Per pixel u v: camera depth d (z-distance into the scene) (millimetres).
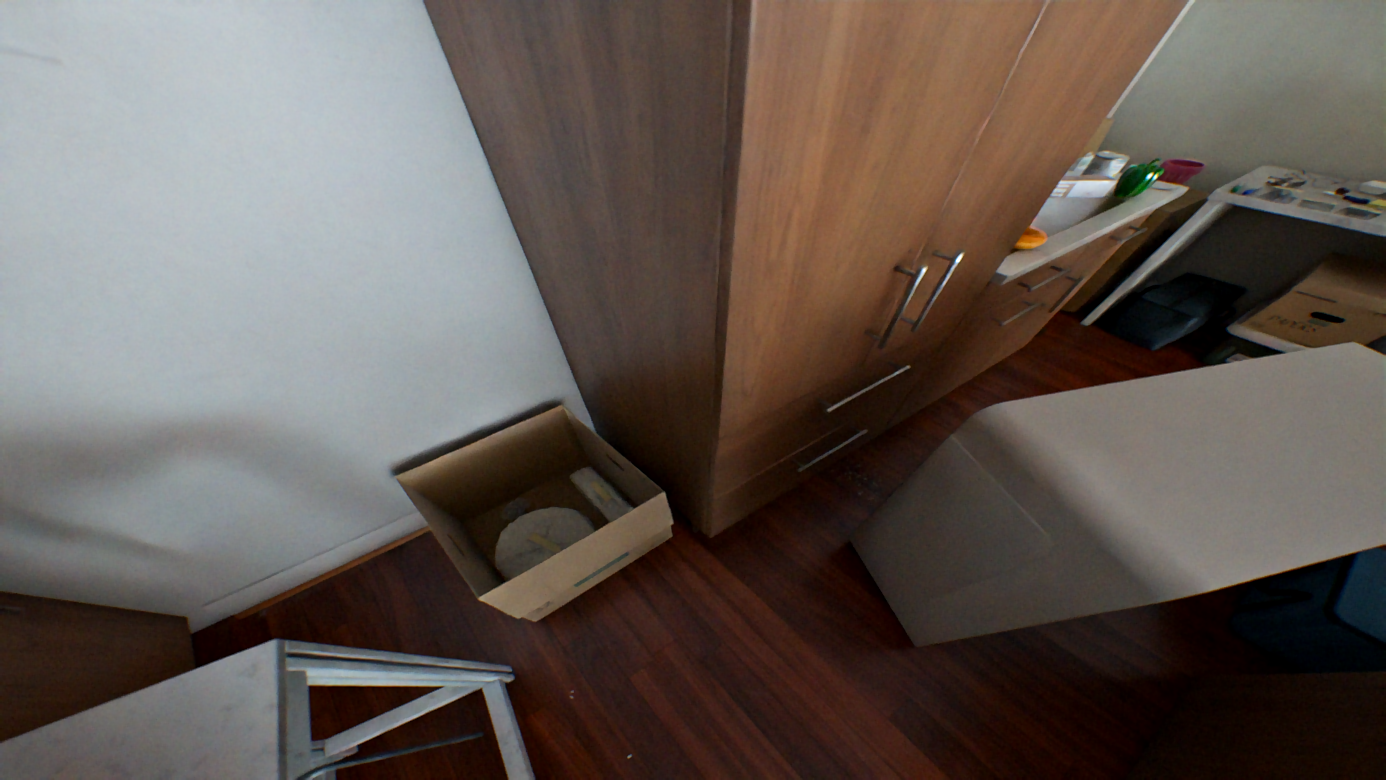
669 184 465
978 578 856
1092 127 719
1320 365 814
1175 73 1900
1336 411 732
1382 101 1604
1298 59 1673
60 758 442
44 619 892
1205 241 2140
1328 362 820
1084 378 1988
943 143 524
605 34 401
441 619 1267
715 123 373
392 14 601
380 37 611
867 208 535
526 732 1081
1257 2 1663
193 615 1195
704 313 571
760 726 1089
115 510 878
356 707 1118
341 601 1302
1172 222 1964
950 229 703
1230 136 1896
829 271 592
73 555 897
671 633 1239
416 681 782
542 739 1072
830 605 1292
